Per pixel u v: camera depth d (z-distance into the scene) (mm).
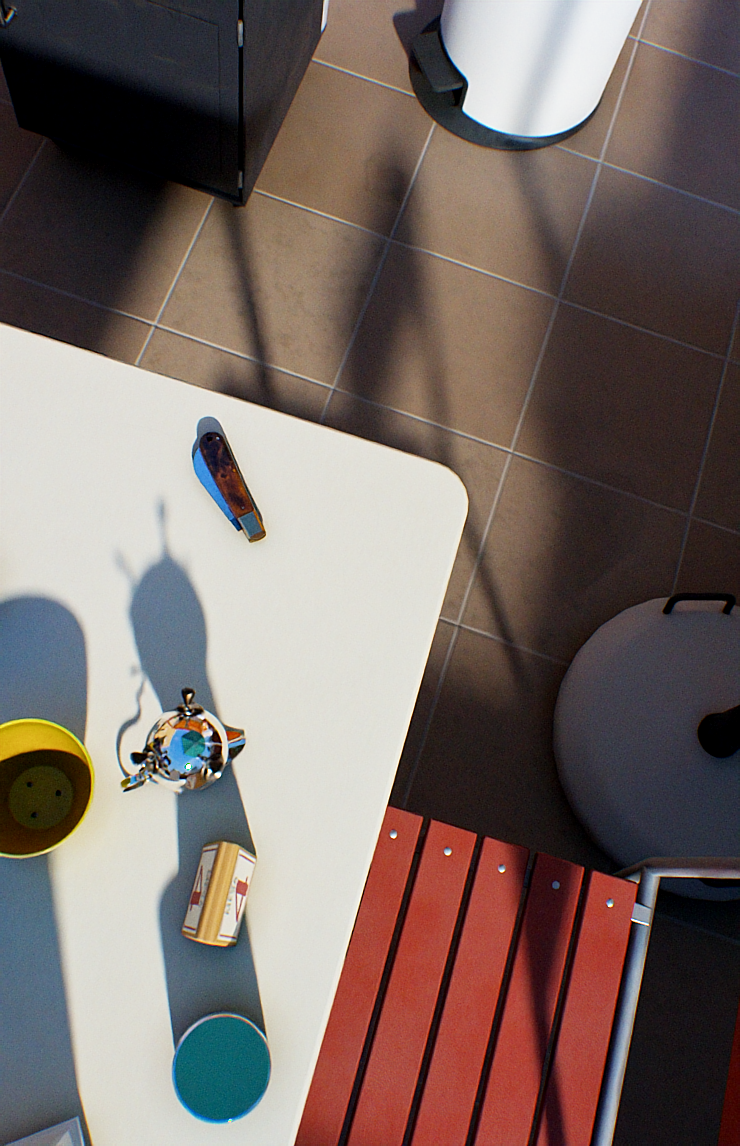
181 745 762
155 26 1494
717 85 2134
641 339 1920
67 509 911
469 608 1716
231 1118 720
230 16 1437
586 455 1831
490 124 2002
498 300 1911
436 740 1641
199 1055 730
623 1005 1133
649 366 1903
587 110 2018
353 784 865
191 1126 772
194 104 1613
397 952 1108
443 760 1632
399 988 1097
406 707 890
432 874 1137
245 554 917
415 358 1853
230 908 765
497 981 1110
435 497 955
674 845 1545
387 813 1152
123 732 857
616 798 1558
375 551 932
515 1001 1106
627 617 1677
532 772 1642
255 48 1535
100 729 855
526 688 1684
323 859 843
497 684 1681
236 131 1641
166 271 1851
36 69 1656
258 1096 726
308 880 837
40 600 883
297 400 1800
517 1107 1074
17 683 859
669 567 1781
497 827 1609
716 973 1577
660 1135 1497
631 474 1829
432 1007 1095
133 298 1826
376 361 1842
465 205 1969
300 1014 805
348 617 910
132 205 1886
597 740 1582
